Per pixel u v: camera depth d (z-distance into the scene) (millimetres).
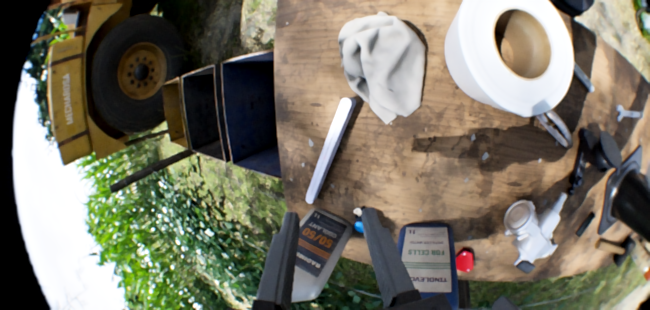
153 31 980
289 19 292
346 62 255
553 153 201
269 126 1125
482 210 285
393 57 224
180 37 1330
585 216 179
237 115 868
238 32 1290
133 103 1032
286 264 106
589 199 169
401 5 226
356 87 283
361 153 334
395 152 312
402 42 218
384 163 325
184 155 1426
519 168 237
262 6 1136
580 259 191
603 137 101
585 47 107
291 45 310
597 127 136
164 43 1175
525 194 243
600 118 127
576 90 147
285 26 300
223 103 775
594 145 124
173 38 1245
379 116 298
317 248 310
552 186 214
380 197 351
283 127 376
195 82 981
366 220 153
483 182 270
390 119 295
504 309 115
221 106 826
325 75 309
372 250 131
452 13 204
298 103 345
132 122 1046
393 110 266
